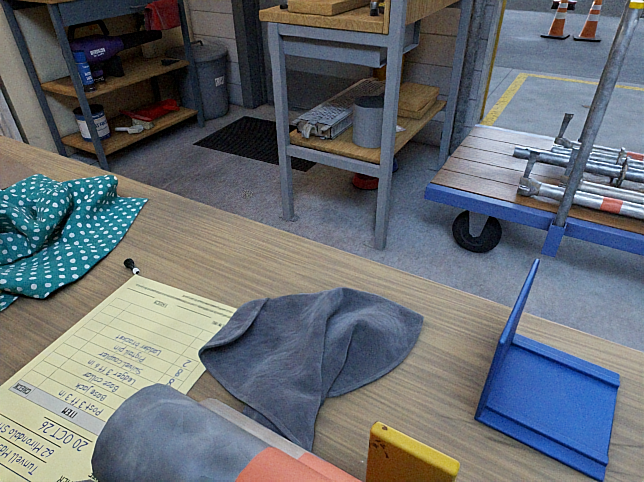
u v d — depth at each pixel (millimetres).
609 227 1544
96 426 328
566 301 1676
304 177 2495
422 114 2116
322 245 506
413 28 1781
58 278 448
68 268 464
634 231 1520
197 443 181
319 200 2292
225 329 381
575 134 2923
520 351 375
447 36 2440
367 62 1569
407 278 458
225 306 427
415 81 2657
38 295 433
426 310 421
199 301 433
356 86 2281
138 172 2572
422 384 355
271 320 398
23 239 490
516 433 316
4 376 366
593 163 1752
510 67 4198
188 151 2793
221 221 548
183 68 2967
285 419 311
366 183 2358
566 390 344
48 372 368
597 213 1611
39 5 2374
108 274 470
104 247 502
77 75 2249
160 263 483
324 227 2094
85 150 2584
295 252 496
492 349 382
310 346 355
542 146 2075
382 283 452
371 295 418
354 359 365
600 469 295
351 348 368
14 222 468
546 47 4793
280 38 1679
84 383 359
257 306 405
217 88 3130
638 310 1633
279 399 322
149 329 405
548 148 2056
